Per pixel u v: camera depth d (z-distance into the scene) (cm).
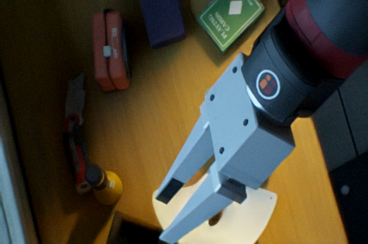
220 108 90.1
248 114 85.7
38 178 145.3
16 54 148.5
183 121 145.3
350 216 215.8
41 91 147.4
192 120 145.3
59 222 144.0
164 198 98.8
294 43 80.9
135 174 144.5
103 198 140.6
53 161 145.5
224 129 88.4
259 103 81.7
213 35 145.2
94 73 147.3
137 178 144.4
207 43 147.0
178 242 133.7
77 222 143.8
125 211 143.7
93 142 145.6
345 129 220.2
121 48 139.1
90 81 147.2
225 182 88.1
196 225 93.5
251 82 81.7
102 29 139.3
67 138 143.9
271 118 85.8
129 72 141.0
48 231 143.9
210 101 92.1
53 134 146.2
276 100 81.0
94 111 146.4
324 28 79.2
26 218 140.1
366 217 215.5
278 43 79.7
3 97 147.1
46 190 144.9
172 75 146.6
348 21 78.2
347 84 221.8
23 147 146.1
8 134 143.3
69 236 143.6
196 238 136.6
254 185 89.2
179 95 146.0
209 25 145.5
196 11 148.0
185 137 144.9
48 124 146.5
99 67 138.5
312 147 143.6
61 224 143.9
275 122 86.1
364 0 77.2
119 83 141.7
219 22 145.5
